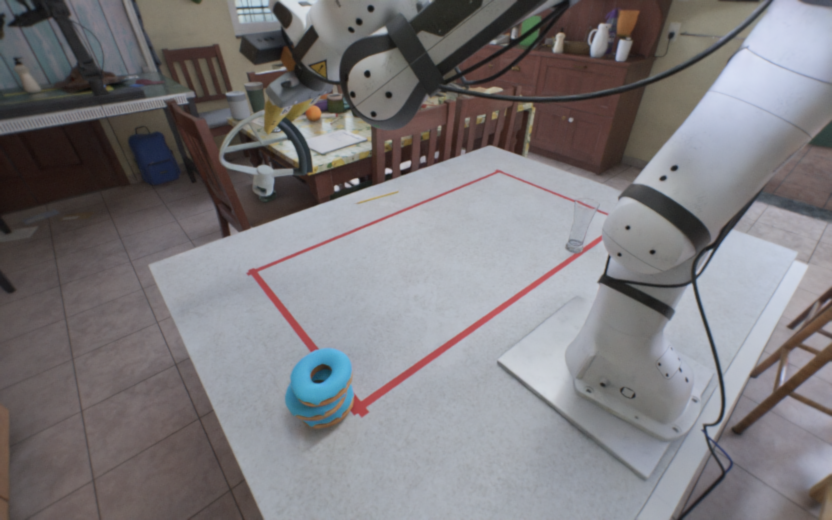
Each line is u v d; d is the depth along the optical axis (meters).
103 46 2.423
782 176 3.172
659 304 0.542
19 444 1.347
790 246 2.338
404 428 0.628
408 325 0.816
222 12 2.983
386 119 0.426
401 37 0.370
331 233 1.114
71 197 2.884
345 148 1.599
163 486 1.234
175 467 1.282
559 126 3.256
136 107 1.984
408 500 0.541
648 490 0.551
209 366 0.730
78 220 2.611
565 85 3.080
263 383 0.699
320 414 0.584
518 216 1.192
